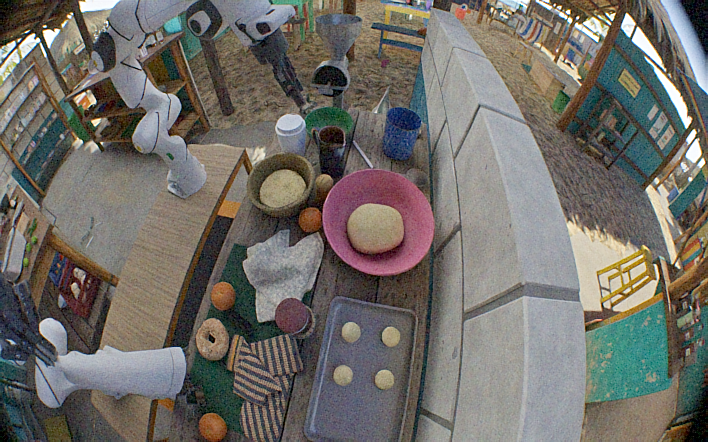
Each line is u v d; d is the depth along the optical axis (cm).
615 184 209.8
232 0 26.4
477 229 40.3
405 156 72.7
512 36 568.4
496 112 43.4
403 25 397.4
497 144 36.9
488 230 36.0
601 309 120.2
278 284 50.9
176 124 172.3
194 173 84.2
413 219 60.1
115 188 166.7
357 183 61.5
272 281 51.7
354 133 80.3
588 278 135.6
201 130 202.4
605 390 64.9
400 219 57.8
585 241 154.5
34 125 116.0
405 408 39.3
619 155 193.1
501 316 27.3
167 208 83.9
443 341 44.9
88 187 168.2
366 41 324.0
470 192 45.8
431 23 102.2
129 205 157.0
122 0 22.3
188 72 150.3
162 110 59.7
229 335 46.8
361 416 40.1
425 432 38.0
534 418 15.9
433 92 90.7
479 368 28.8
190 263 73.3
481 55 63.2
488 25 578.0
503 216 31.7
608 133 205.8
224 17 29.7
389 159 74.6
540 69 302.6
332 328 49.2
